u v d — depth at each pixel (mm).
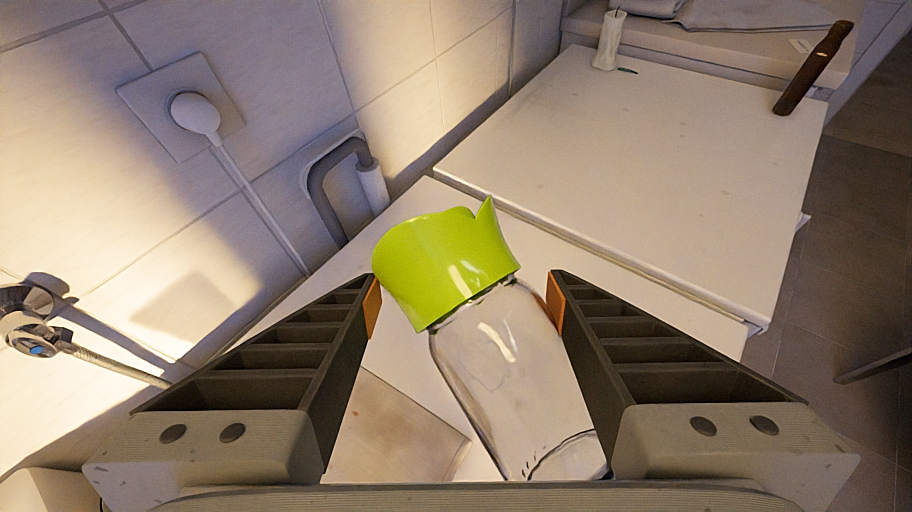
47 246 333
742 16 860
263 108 435
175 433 74
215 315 511
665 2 869
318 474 85
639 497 59
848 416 1139
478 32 703
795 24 821
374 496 60
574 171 658
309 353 101
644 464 71
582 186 634
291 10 411
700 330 463
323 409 89
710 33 839
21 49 271
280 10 402
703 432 72
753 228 555
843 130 1964
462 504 58
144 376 429
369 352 473
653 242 551
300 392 93
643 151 679
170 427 76
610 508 57
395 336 485
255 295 552
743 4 899
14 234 312
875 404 1154
